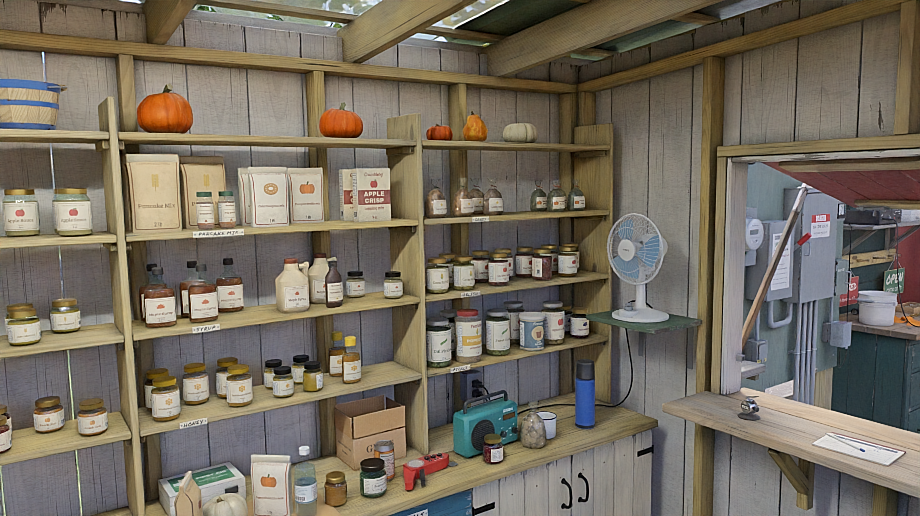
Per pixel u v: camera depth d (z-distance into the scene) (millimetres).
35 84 1638
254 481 1925
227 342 2242
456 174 2643
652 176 2724
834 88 2105
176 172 1855
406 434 2461
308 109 2314
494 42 2707
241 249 2243
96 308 2013
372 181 2199
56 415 1819
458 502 2162
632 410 2911
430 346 2387
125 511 1989
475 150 2748
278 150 2285
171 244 2117
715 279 2426
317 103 2269
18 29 1847
